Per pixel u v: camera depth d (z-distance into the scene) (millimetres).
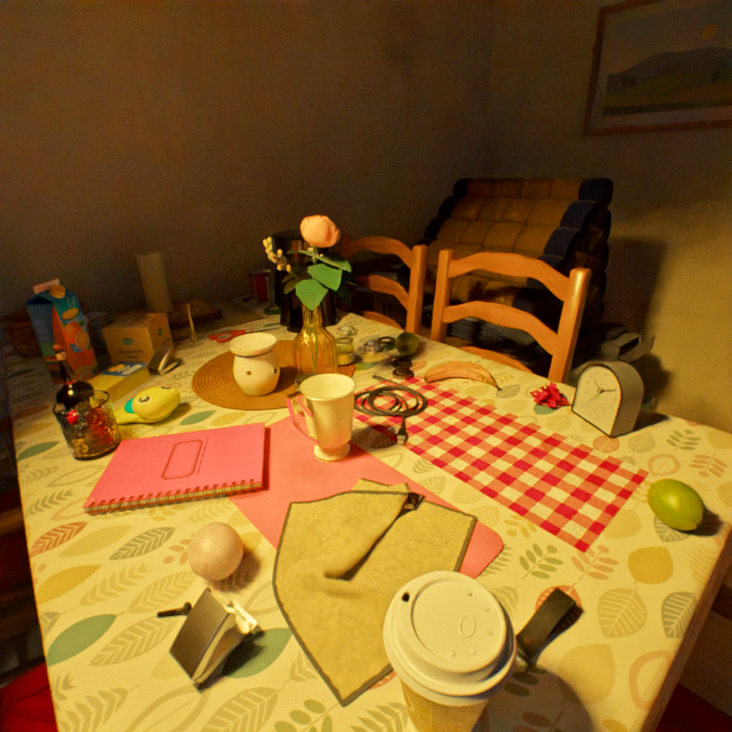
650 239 1751
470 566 475
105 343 1099
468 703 257
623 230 1825
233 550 451
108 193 1283
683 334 1749
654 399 1855
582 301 875
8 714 595
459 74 1985
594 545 496
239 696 358
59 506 577
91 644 398
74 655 388
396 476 623
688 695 597
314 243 759
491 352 1090
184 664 363
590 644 388
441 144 2053
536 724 330
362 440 714
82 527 541
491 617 291
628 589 439
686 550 480
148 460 650
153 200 1367
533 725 330
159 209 1387
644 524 521
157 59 1248
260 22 1390
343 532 512
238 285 1641
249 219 1586
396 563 479
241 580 468
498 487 596
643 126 1634
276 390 878
